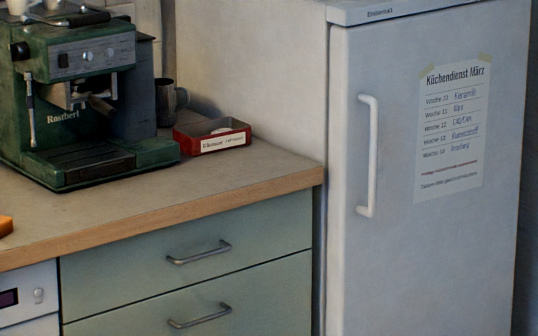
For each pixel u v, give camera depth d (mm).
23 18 2668
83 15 2602
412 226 2972
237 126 2972
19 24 2672
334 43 2738
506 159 3105
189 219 2634
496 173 3096
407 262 2993
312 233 2927
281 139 2948
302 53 2828
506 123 3072
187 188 2687
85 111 2809
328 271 2909
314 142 2857
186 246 2675
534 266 3371
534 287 3386
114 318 2613
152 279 2645
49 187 2661
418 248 3002
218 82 3096
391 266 2965
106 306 2594
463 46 2921
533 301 3399
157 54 3213
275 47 2898
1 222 2442
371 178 2790
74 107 2790
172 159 2795
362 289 2928
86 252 2533
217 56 3078
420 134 2910
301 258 2873
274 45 2899
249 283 2802
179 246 2664
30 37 2598
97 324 2592
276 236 2813
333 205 2849
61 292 2523
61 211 2573
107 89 2695
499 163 3093
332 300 2919
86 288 2555
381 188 2882
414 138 2903
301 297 2903
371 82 2783
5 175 2760
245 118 3040
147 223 2575
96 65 2640
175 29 3248
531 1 3204
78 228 2493
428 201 2982
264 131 2992
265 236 2795
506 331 3271
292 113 2897
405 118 2871
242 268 2791
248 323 2830
